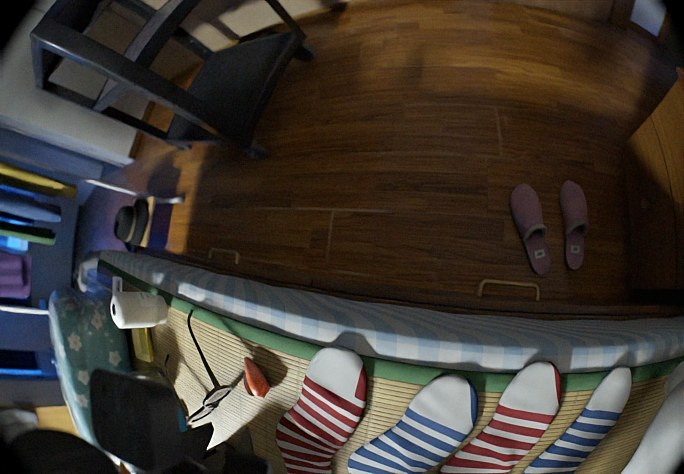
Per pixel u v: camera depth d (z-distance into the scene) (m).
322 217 0.887
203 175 1.163
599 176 0.556
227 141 0.825
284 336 0.308
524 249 0.648
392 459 0.231
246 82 0.873
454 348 0.243
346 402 0.261
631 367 0.145
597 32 0.497
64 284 2.178
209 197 1.119
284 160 0.978
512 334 0.240
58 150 1.465
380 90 0.871
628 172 0.435
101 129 1.239
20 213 0.345
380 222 0.814
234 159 1.088
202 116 0.646
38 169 1.255
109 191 1.836
